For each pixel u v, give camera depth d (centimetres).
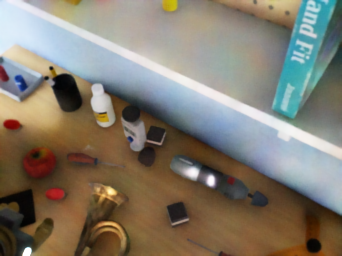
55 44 107.1
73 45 101.2
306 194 85.0
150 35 55.8
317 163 75.3
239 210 82.3
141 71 90.2
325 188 79.3
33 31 109.7
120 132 96.6
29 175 90.5
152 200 84.8
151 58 52.9
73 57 106.1
